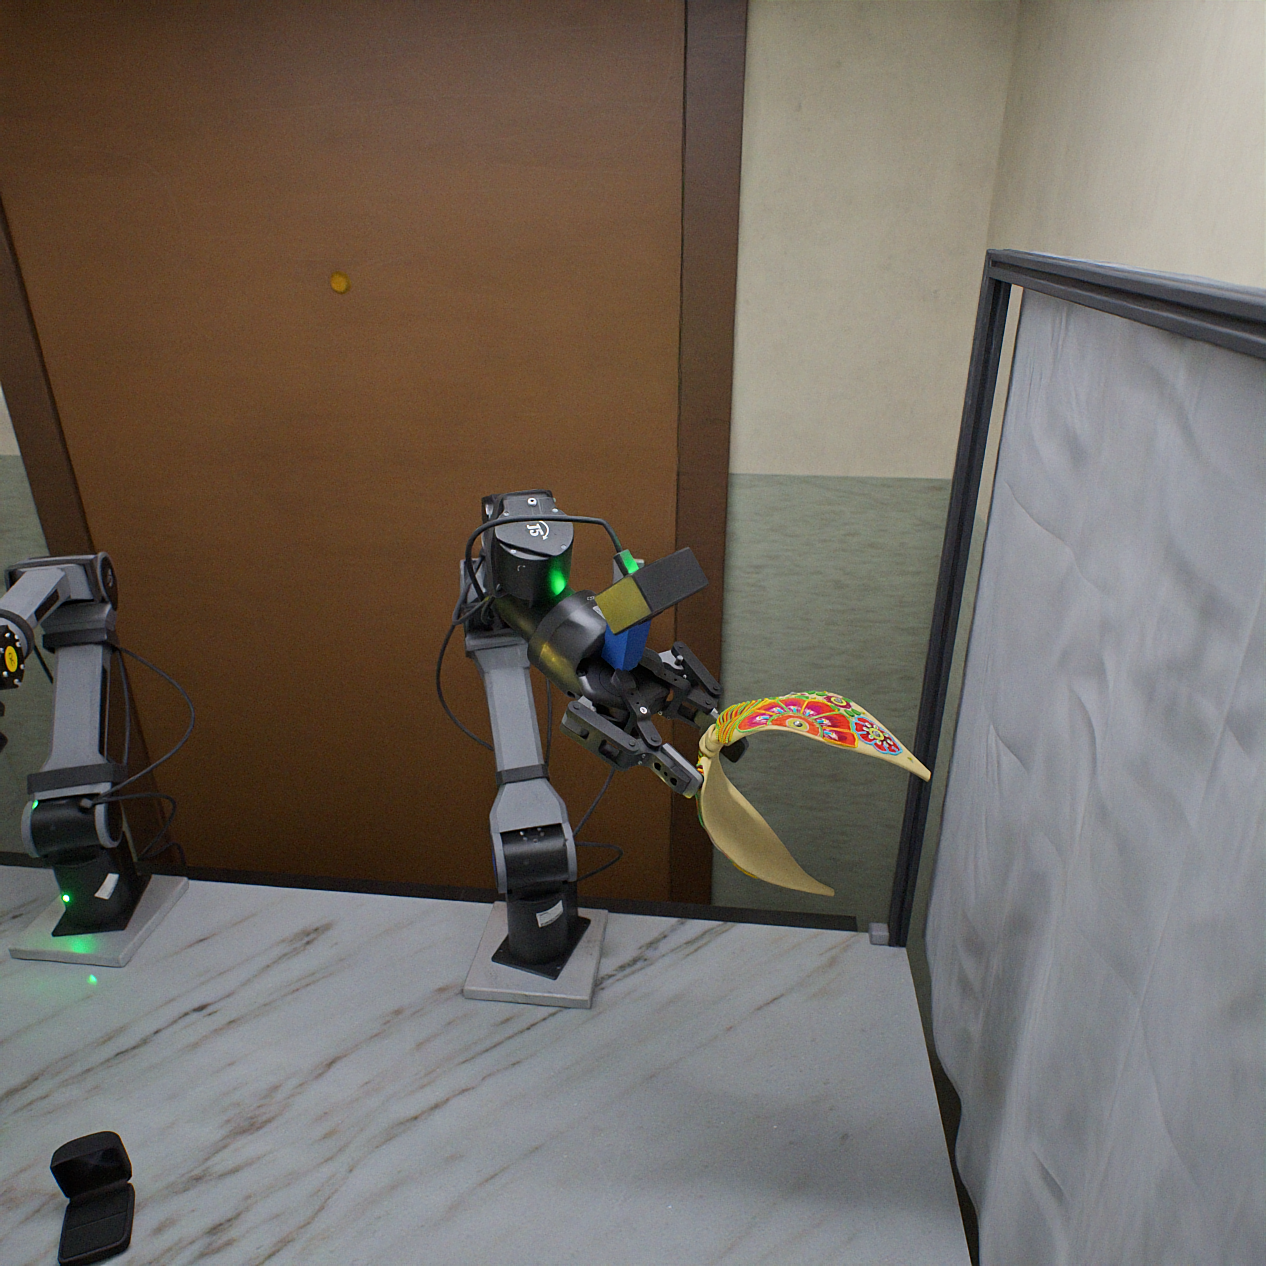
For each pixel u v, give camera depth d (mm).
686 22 1083
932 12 1055
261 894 1122
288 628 1476
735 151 1119
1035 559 688
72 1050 915
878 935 1036
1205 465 434
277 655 1500
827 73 1090
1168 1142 434
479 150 1156
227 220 1222
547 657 696
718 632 1391
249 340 1287
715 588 1361
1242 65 569
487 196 1177
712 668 1417
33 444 1376
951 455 1262
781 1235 750
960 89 1083
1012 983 693
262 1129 836
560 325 1235
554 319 1233
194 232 1233
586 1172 799
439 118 1145
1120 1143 502
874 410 1248
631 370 1251
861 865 1566
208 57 1143
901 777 1485
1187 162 634
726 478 1290
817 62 1087
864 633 1386
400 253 1218
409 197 1187
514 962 993
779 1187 786
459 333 1253
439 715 1516
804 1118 846
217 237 1233
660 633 1412
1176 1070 433
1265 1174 365
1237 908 390
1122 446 540
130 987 989
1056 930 601
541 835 953
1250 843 385
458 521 1369
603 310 1222
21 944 1024
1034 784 662
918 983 1345
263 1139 828
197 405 1335
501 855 933
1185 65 643
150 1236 750
